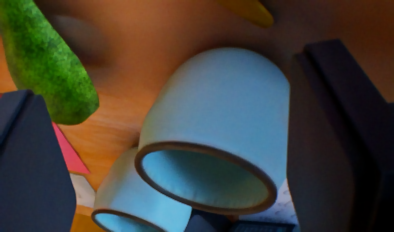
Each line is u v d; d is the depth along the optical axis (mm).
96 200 426
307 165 73
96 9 287
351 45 243
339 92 61
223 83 242
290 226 474
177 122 244
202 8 256
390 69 248
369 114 55
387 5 214
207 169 322
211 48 283
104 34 307
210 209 307
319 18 234
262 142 236
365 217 53
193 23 269
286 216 465
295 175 84
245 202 293
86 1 284
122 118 408
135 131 422
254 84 243
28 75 307
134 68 331
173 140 242
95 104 334
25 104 84
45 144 88
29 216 77
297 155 81
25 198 76
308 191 74
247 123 234
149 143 256
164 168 312
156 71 325
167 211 397
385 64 246
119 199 400
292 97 80
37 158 83
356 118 55
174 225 405
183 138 239
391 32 226
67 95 315
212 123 235
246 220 514
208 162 323
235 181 311
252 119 235
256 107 237
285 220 475
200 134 236
